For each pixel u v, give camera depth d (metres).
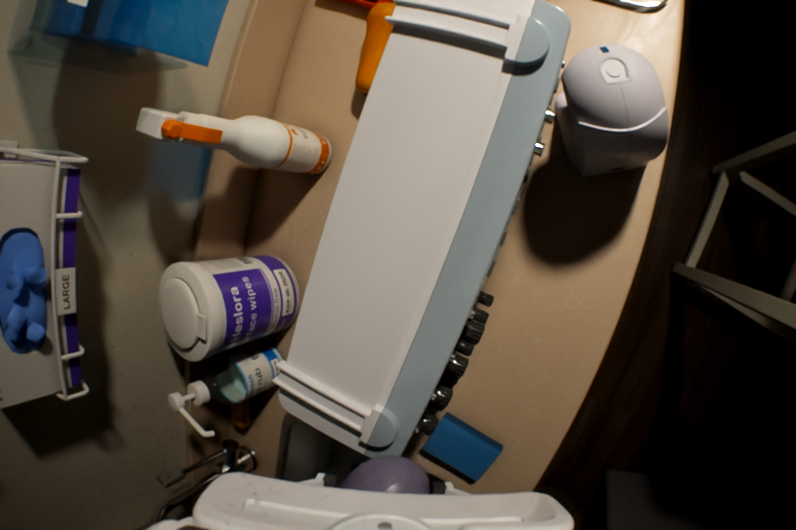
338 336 0.294
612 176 0.365
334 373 0.301
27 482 0.328
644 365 1.083
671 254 1.016
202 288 0.416
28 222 0.241
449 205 0.250
